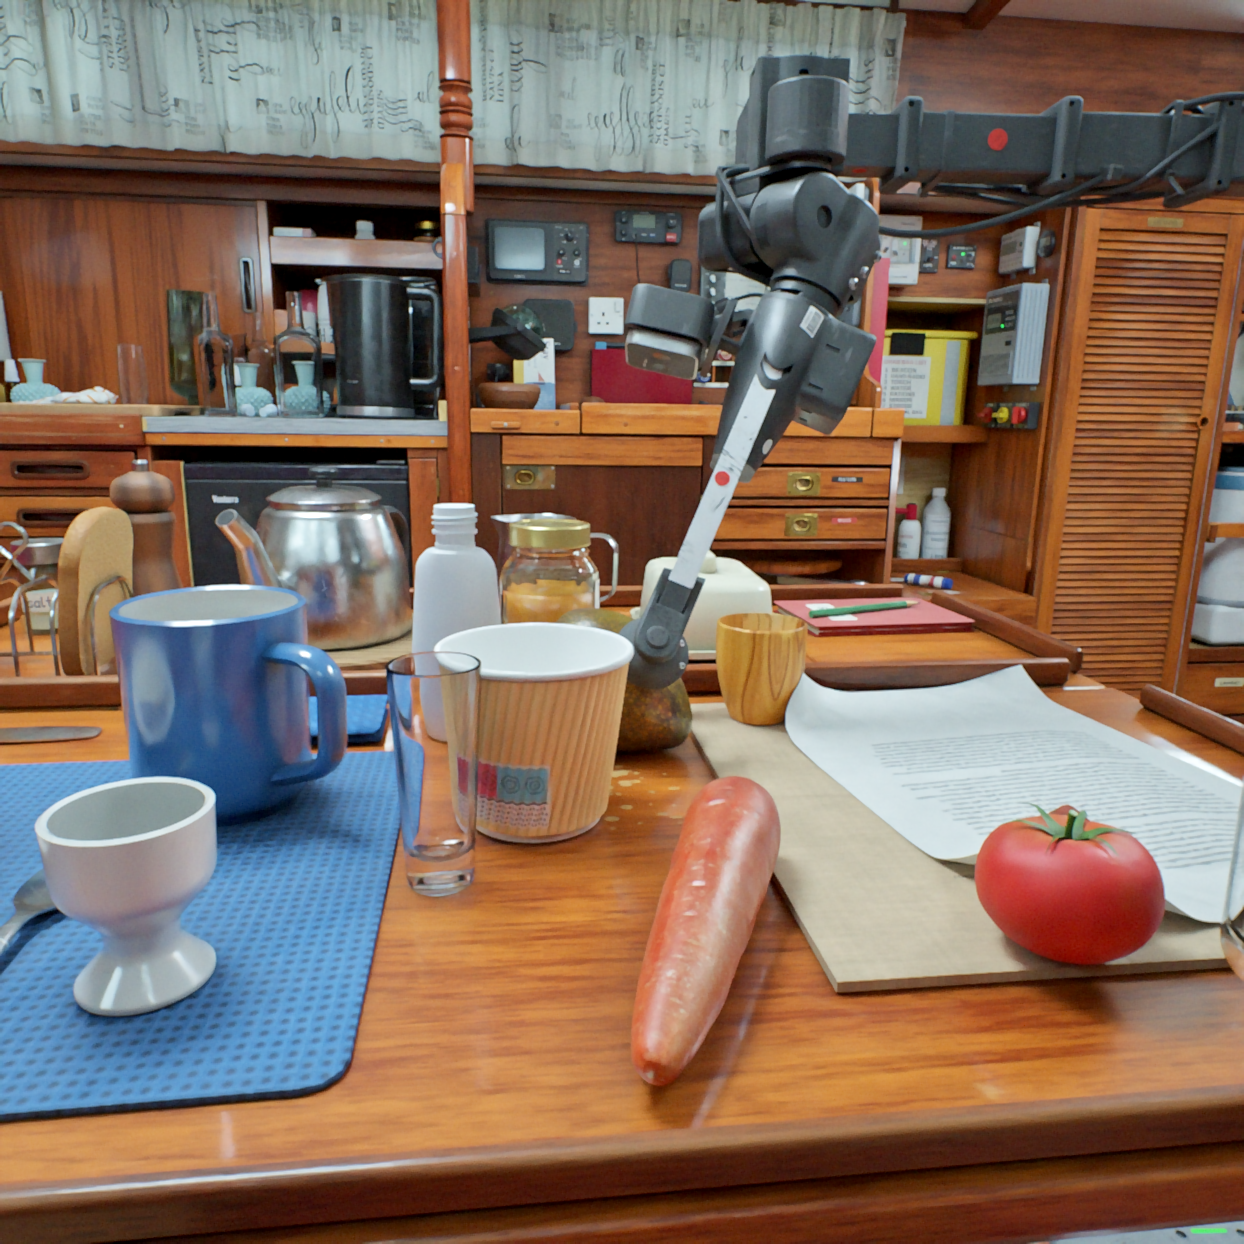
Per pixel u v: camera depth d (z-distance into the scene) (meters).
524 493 1.902
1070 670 0.689
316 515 0.671
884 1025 0.292
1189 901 0.359
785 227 0.501
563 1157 0.221
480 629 0.450
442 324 1.917
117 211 2.244
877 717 0.572
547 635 0.461
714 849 0.327
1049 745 0.527
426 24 2.011
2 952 0.308
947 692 0.627
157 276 2.286
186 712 0.392
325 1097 0.258
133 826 0.313
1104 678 2.587
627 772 0.490
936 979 0.310
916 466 2.903
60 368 2.305
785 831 0.415
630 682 0.481
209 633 0.386
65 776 0.466
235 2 1.958
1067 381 2.377
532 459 1.881
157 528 0.757
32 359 2.090
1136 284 2.345
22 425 1.754
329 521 0.672
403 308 1.883
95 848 0.267
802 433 1.934
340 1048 0.273
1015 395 2.540
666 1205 0.225
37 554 0.739
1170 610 2.565
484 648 0.451
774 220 0.506
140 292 2.289
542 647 0.462
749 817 0.349
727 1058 0.276
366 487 1.875
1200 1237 0.887
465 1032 0.286
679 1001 0.264
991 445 2.669
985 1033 0.289
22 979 0.303
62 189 2.198
